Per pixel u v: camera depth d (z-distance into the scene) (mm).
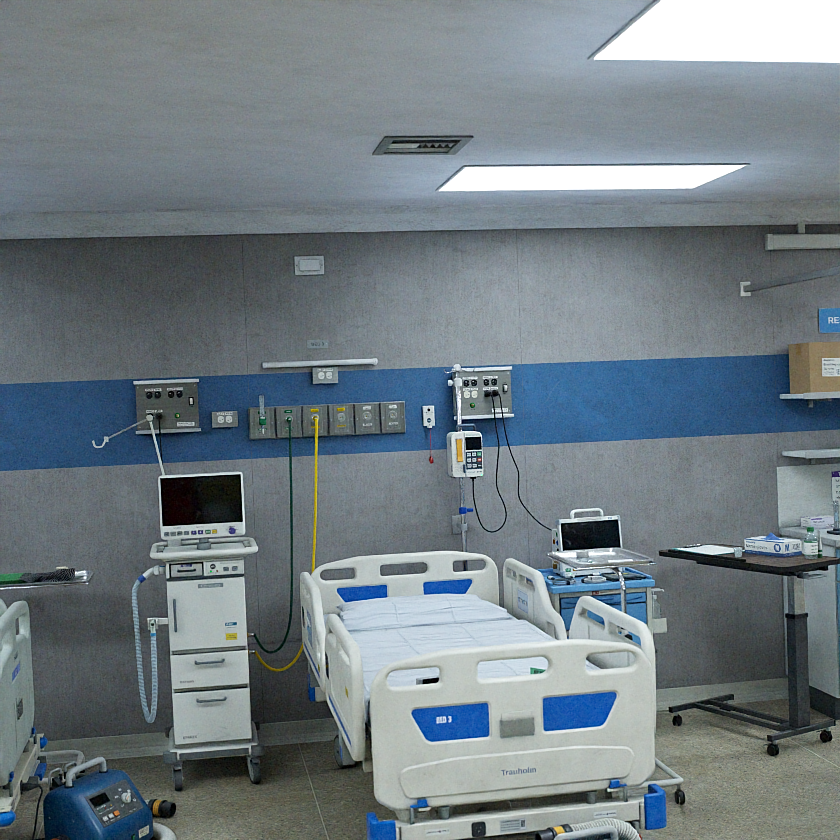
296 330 6212
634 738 4040
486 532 6399
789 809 4937
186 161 4811
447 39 3288
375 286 6278
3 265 5961
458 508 6371
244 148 4611
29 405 5994
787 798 5068
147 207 5899
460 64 3548
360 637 5272
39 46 3182
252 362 6177
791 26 3256
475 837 3929
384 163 5034
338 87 3755
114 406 6064
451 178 5402
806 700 5724
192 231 6103
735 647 6649
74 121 4045
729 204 6505
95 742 6068
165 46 3238
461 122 4321
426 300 6324
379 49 3357
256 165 4958
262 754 5561
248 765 5594
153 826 4884
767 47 3457
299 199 5860
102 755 6062
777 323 6659
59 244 6005
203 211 6021
